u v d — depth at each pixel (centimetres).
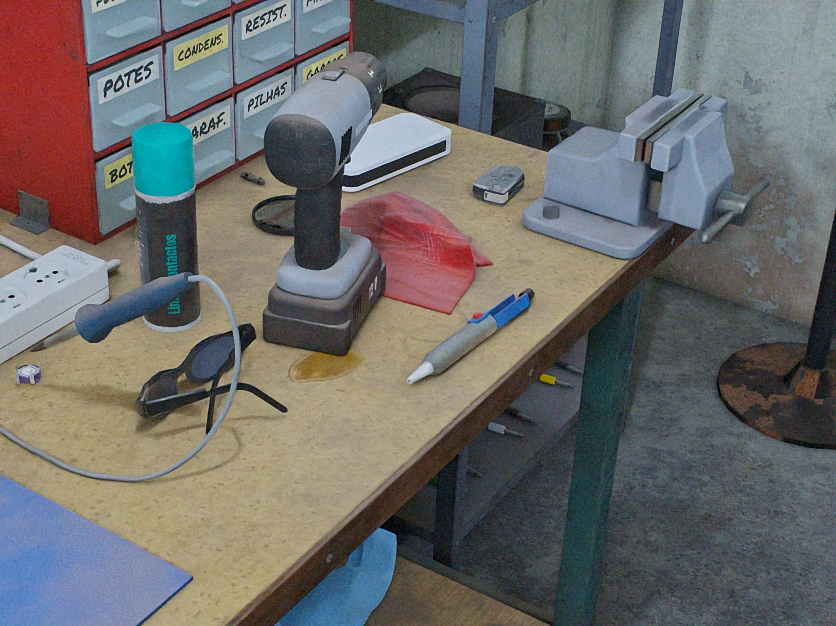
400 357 123.9
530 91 261.4
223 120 149.3
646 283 302.3
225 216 144.9
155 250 121.9
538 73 261.9
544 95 267.1
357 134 117.5
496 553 227.0
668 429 257.5
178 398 110.8
